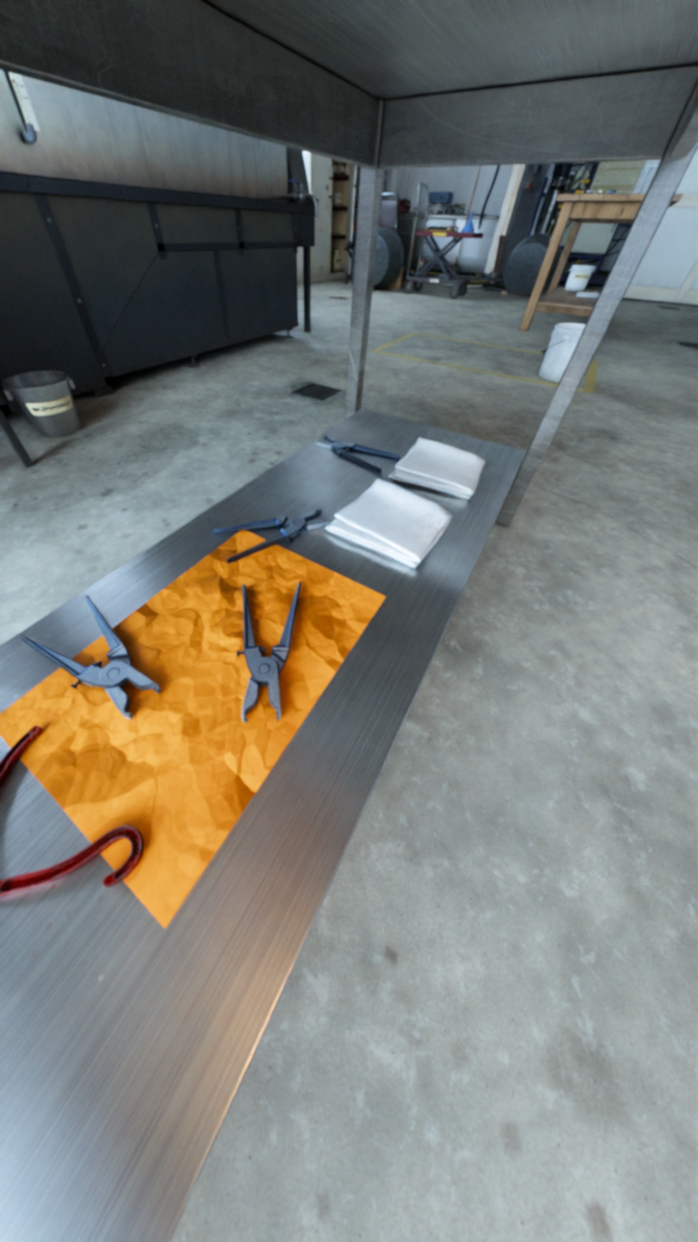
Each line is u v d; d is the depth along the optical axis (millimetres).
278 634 490
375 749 386
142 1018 252
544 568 916
